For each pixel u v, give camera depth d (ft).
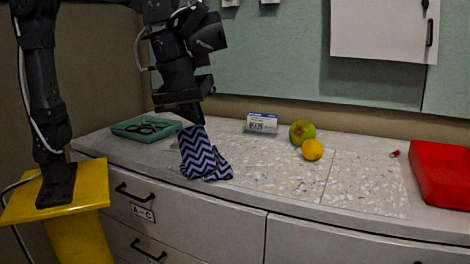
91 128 3.146
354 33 2.080
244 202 1.665
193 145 1.756
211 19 1.280
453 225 1.119
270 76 2.834
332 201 1.490
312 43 2.520
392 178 1.687
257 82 2.926
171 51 1.322
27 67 1.268
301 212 1.488
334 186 1.653
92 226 1.659
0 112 2.051
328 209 1.422
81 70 2.898
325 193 1.580
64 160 1.559
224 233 1.755
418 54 1.867
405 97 2.229
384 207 1.375
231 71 3.037
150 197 1.967
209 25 1.287
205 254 1.930
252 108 3.129
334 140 2.466
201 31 1.287
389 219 1.270
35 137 1.363
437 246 1.114
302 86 2.700
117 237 2.577
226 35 2.932
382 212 1.333
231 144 2.435
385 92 2.313
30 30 1.195
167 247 2.151
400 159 1.977
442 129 2.174
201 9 1.216
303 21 2.494
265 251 1.632
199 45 1.316
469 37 1.771
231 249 1.774
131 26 3.508
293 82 2.733
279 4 2.551
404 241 1.206
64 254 1.535
